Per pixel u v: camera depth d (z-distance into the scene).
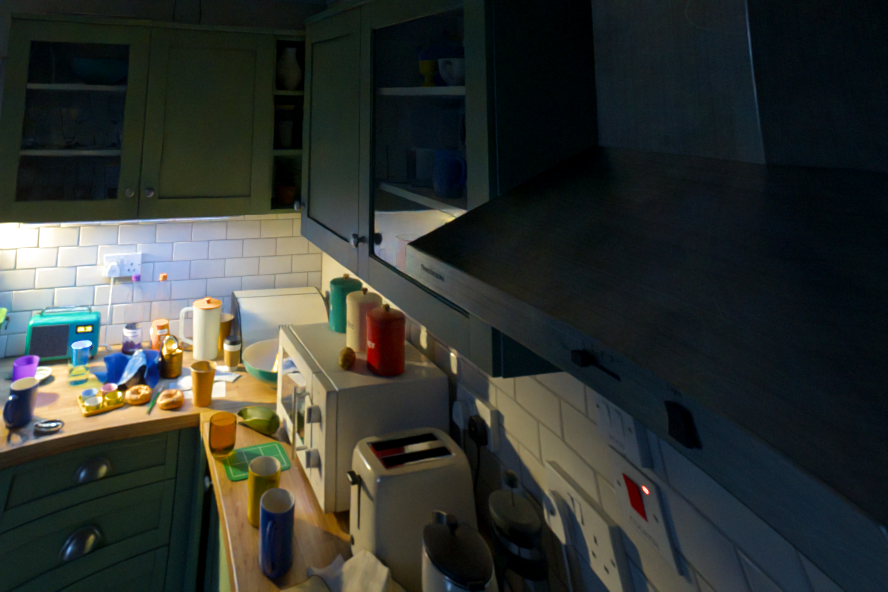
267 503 1.422
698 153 0.775
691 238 0.654
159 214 2.266
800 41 0.747
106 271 2.444
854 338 0.536
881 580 0.442
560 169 0.930
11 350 2.326
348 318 1.808
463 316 1.105
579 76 1.156
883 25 0.788
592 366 0.606
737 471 0.491
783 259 0.582
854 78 0.761
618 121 0.901
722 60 0.753
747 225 0.632
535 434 1.358
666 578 1.106
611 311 0.626
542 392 1.341
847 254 0.612
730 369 0.520
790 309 0.540
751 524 0.981
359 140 1.632
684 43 0.805
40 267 2.396
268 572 1.333
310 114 2.062
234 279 2.617
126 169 2.254
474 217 0.948
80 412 1.934
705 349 0.541
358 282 1.966
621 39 0.907
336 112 1.834
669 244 0.664
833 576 0.459
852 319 0.551
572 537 1.227
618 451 1.157
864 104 0.757
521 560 1.232
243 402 2.005
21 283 2.368
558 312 0.666
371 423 1.549
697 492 1.038
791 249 0.595
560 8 1.166
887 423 0.489
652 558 1.122
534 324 0.689
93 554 1.846
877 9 0.790
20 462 1.780
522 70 1.118
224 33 2.443
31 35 2.221
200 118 2.372
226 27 2.437
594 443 1.208
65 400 2.007
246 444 1.769
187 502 1.929
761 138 0.705
